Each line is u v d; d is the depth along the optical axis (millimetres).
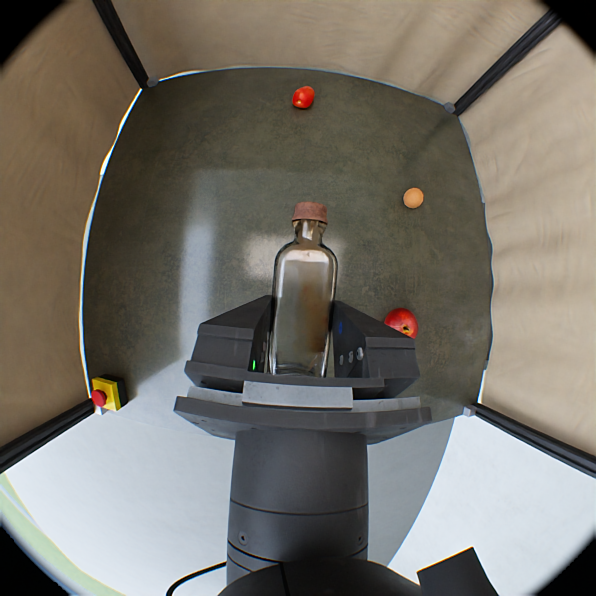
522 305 403
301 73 479
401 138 501
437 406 495
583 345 214
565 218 257
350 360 116
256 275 457
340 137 483
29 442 139
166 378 432
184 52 358
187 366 81
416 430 1270
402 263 490
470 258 513
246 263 456
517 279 431
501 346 478
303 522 52
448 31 227
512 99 293
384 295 483
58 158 241
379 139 494
